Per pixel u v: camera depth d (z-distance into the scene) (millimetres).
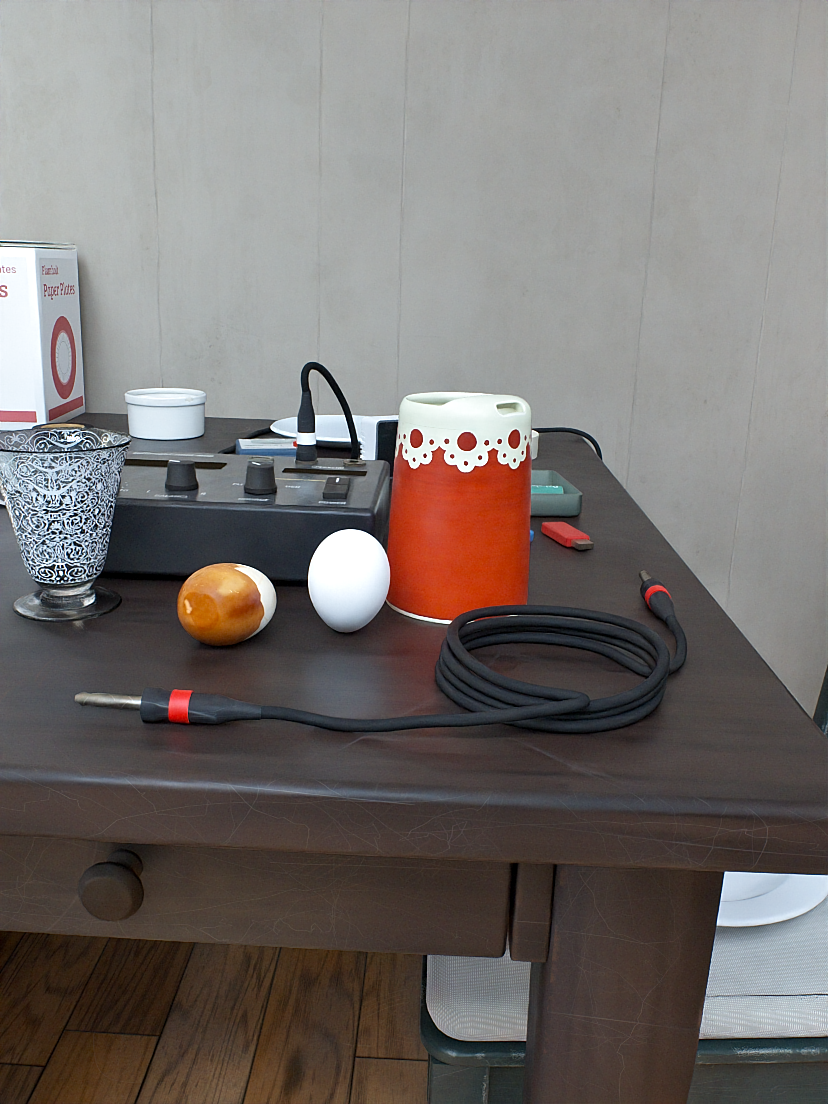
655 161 1165
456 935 450
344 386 1251
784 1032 685
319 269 1212
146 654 486
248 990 1331
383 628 534
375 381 1248
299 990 1336
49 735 399
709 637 538
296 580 590
